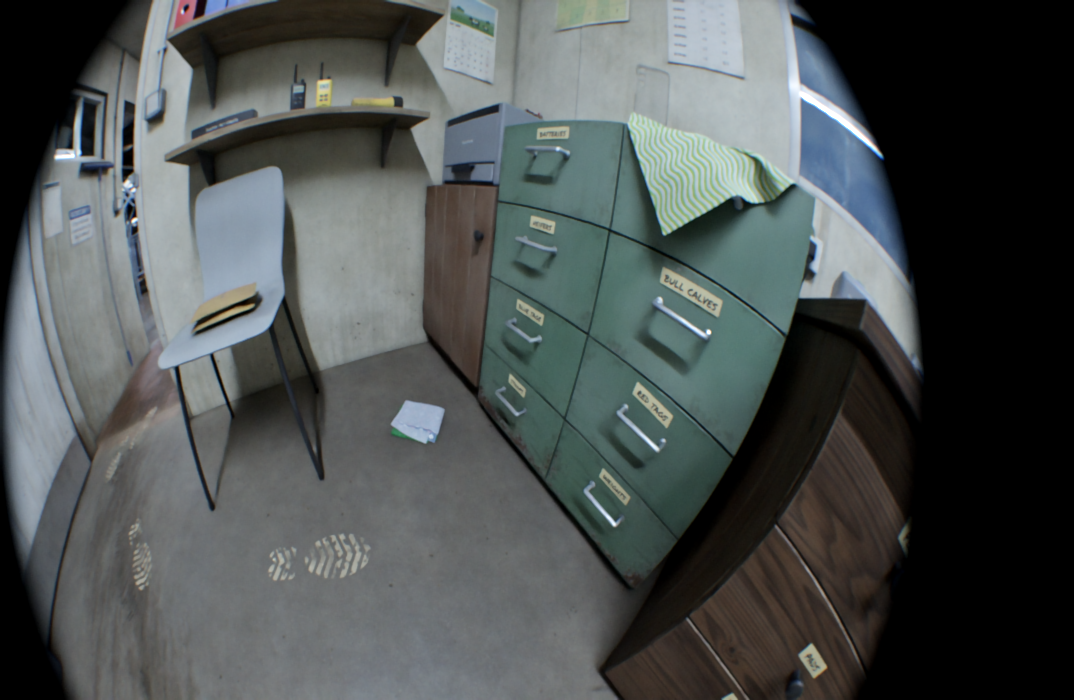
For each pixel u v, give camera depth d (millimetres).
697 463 375
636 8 342
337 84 662
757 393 250
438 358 1386
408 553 659
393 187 1017
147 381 985
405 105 848
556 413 712
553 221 574
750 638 138
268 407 991
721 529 306
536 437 807
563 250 574
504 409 929
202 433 811
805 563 86
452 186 907
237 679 316
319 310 1090
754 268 217
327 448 881
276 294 669
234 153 567
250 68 421
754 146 269
